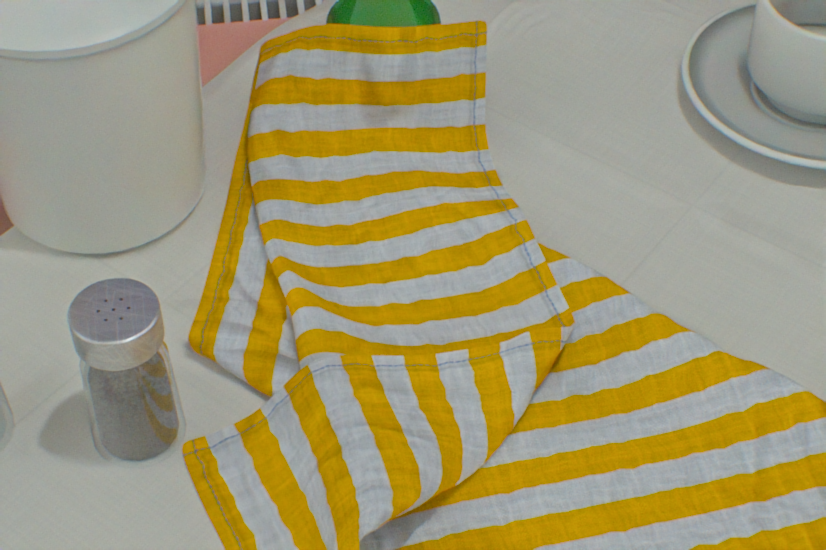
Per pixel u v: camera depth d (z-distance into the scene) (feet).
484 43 2.404
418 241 2.295
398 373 2.078
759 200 2.391
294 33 2.413
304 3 3.232
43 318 2.212
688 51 2.565
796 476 1.996
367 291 2.237
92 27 1.980
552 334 2.097
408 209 2.334
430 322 2.192
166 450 2.038
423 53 2.357
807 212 2.371
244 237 2.329
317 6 2.749
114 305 1.879
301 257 2.272
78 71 2.006
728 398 2.062
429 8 2.434
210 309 2.201
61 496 1.981
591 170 2.442
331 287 2.237
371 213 2.343
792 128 2.477
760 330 2.194
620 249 2.314
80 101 2.047
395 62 2.345
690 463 2.013
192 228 2.349
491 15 2.705
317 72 2.370
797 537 1.934
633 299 2.157
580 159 2.461
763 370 2.072
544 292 2.202
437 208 2.331
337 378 2.038
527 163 2.455
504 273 2.239
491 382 2.066
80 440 2.049
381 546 1.925
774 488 1.986
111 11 1.994
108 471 2.011
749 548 1.923
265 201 2.340
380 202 2.351
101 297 1.889
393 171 2.390
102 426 1.966
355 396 2.006
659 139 2.496
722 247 2.316
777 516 1.957
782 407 2.046
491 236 2.277
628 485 1.990
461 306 2.215
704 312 2.220
